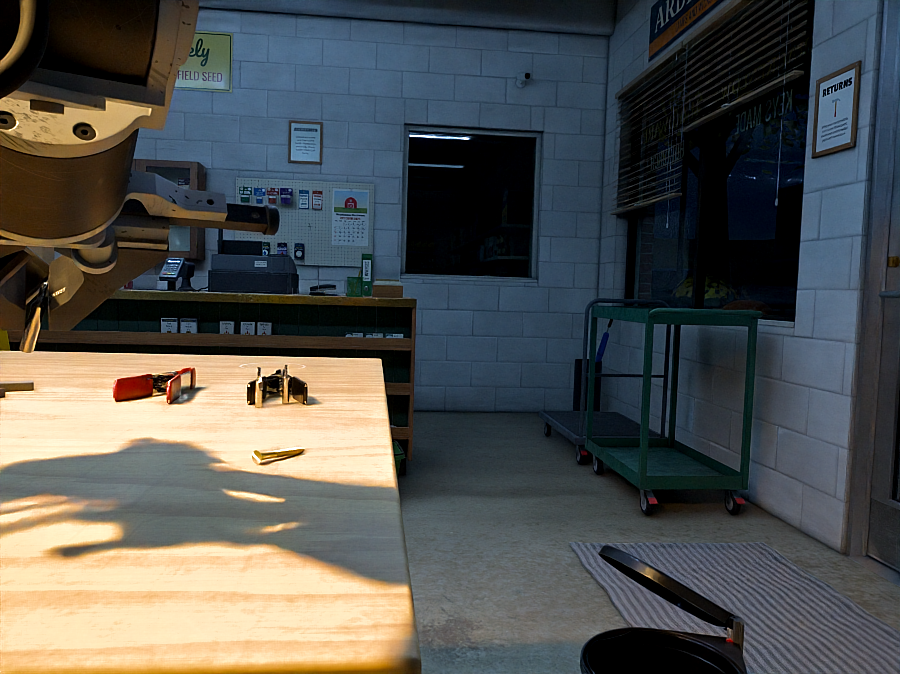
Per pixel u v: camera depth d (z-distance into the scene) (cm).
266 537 28.7
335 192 533.5
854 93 264.8
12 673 18.5
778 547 273.3
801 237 297.5
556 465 393.2
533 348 561.1
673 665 132.4
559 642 193.4
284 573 25.1
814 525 284.1
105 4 16.6
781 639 197.8
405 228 550.5
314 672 19.3
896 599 228.5
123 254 28.4
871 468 263.0
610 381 529.4
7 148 20.0
